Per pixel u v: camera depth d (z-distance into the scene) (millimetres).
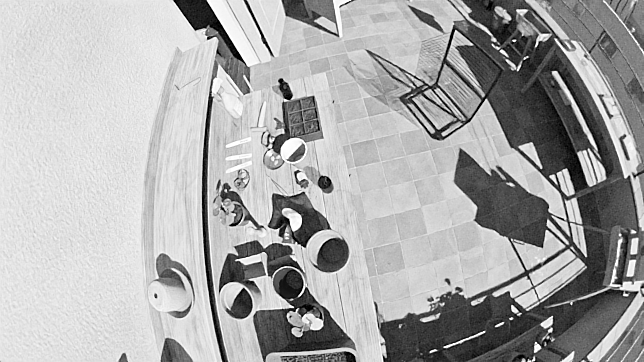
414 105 1742
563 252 1108
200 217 485
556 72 1350
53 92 238
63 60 255
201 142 557
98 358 179
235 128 990
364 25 2290
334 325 642
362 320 634
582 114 1160
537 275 1125
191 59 696
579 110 1179
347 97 1967
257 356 627
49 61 212
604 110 745
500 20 1807
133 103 512
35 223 171
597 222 1051
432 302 1278
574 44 967
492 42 1950
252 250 783
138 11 506
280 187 832
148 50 578
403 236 1489
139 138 528
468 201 1477
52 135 242
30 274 121
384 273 1421
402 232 1500
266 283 731
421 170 1629
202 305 395
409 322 1257
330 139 887
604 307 584
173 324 383
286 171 871
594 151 1023
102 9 348
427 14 2234
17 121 144
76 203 289
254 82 2237
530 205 1339
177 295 367
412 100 1753
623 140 604
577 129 1109
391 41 2137
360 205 1622
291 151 839
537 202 1330
